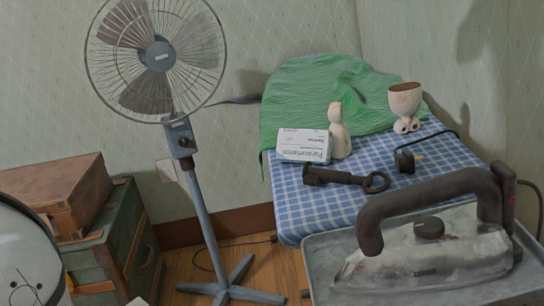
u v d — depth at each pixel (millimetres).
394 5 1308
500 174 534
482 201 548
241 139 2006
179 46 1339
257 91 1925
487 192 531
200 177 2065
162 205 2109
